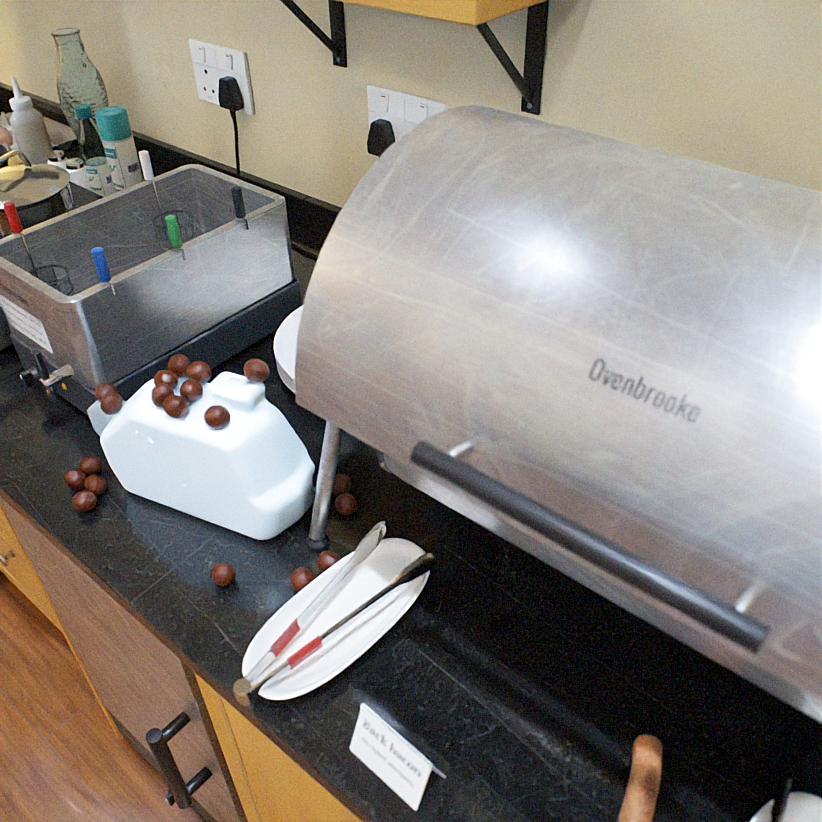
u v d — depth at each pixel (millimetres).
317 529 865
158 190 1172
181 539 896
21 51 1907
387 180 659
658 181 592
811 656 478
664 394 509
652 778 655
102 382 984
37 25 1798
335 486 928
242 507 854
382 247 637
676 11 889
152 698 1178
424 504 931
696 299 517
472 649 779
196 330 1068
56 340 977
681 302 520
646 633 789
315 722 723
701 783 672
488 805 662
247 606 823
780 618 482
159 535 901
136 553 881
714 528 494
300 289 1198
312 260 1385
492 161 639
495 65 1077
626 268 545
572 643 782
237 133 1486
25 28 1840
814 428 464
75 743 1649
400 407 633
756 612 491
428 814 658
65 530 910
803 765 682
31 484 969
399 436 645
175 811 1538
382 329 630
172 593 838
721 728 710
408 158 665
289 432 859
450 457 565
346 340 653
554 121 1063
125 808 1544
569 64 1007
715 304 511
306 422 1049
